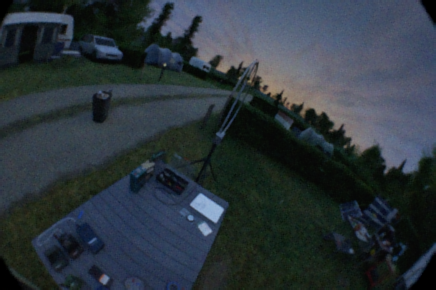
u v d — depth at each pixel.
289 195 2.809
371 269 0.837
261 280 1.012
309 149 3.596
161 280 0.393
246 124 3.999
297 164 3.877
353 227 1.304
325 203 3.141
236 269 1.081
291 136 3.755
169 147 2.489
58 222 0.315
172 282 0.395
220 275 0.987
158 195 0.810
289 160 3.940
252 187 2.535
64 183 0.932
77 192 0.978
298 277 1.069
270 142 3.967
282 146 3.879
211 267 1.042
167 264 0.476
